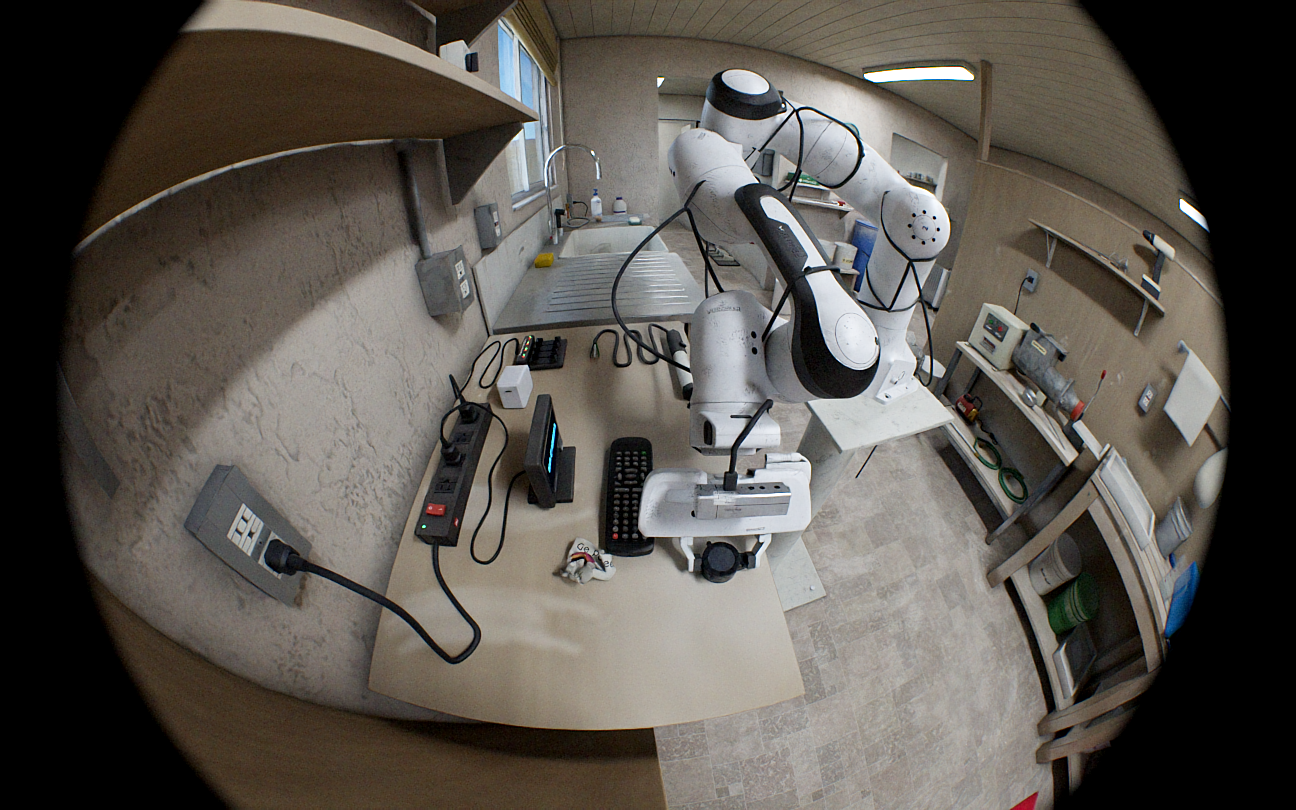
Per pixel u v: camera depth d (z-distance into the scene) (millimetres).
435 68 149
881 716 610
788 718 702
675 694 250
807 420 1830
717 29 1523
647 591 345
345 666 200
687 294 989
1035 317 957
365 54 79
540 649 286
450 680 241
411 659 249
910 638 818
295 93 71
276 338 206
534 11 759
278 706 62
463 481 428
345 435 317
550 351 724
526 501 442
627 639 300
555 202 1872
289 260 211
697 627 308
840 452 465
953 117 1730
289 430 223
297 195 198
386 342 417
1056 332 822
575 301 964
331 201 257
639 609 328
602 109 2155
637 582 354
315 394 268
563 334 807
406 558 354
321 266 265
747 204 312
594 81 1982
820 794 434
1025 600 646
